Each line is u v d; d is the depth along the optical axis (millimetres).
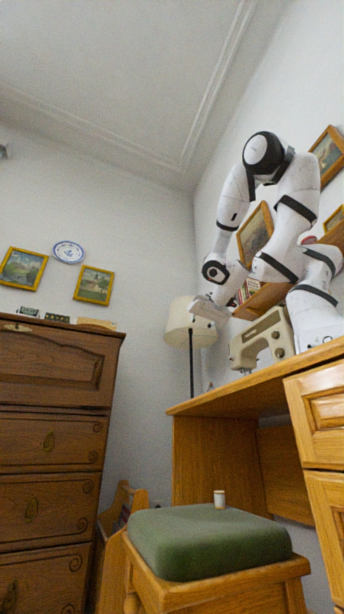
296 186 624
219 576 376
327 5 1336
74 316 1678
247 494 991
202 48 1879
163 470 1442
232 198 763
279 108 1588
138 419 1523
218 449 1033
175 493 888
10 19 1747
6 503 800
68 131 2359
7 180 2008
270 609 399
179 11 1720
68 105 2184
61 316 1456
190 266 2418
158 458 1463
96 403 1056
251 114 1963
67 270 1830
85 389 1068
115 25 1775
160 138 2419
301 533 883
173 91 2103
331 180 1073
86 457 948
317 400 412
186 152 2524
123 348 1711
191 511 595
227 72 1985
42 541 792
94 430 1003
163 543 397
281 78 1638
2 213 1838
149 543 425
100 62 1943
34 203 2007
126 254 2149
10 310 1526
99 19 1749
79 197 2252
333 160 1046
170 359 1821
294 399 445
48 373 1037
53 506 843
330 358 399
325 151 1099
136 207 2518
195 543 393
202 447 1009
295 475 904
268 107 1726
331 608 747
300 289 611
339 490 343
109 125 2320
